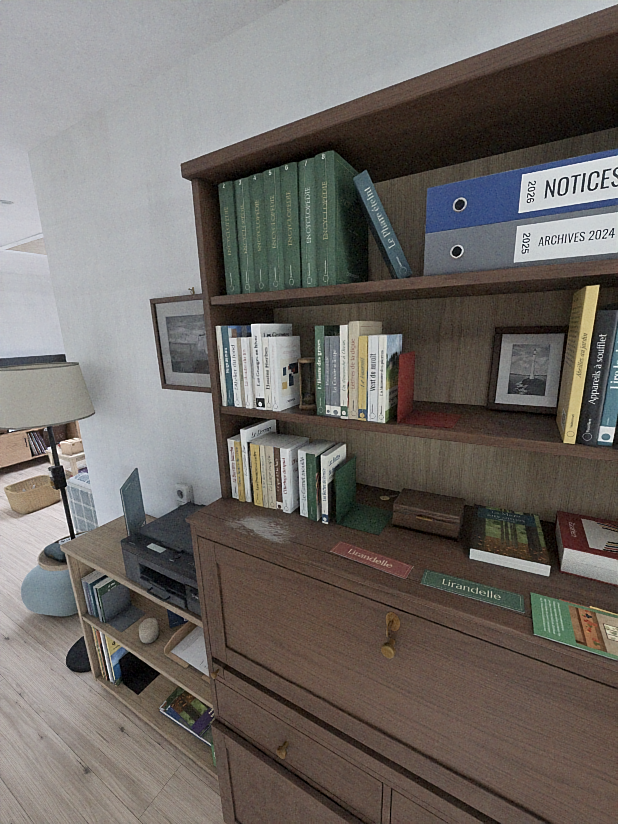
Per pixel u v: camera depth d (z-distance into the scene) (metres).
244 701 0.990
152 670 1.721
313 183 0.713
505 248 0.570
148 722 1.502
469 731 0.654
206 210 0.854
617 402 0.548
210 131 1.114
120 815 1.256
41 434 5.035
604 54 0.474
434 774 0.710
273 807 1.016
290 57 0.942
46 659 1.879
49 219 1.649
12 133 1.468
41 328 4.987
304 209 0.733
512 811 0.639
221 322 0.932
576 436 0.581
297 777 0.942
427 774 0.719
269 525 0.877
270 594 0.844
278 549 0.781
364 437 1.058
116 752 1.450
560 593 0.629
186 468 1.549
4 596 2.347
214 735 1.080
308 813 0.936
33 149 1.593
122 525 1.660
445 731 0.680
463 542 0.787
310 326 1.065
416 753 0.722
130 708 1.565
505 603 0.610
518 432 0.649
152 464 1.670
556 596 0.623
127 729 1.535
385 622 0.687
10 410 1.428
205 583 0.957
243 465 0.981
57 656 1.895
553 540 0.784
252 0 0.908
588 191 0.505
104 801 1.296
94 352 1.704
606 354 0.537
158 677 1.687
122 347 1.586
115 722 1.564
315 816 0.923
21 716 1.596
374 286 0.679
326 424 0.802
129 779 1.360
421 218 0.851
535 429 0.665
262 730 0.978
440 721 0.681
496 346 0.812
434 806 0.729
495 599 0.619
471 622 0.597
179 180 1.218
